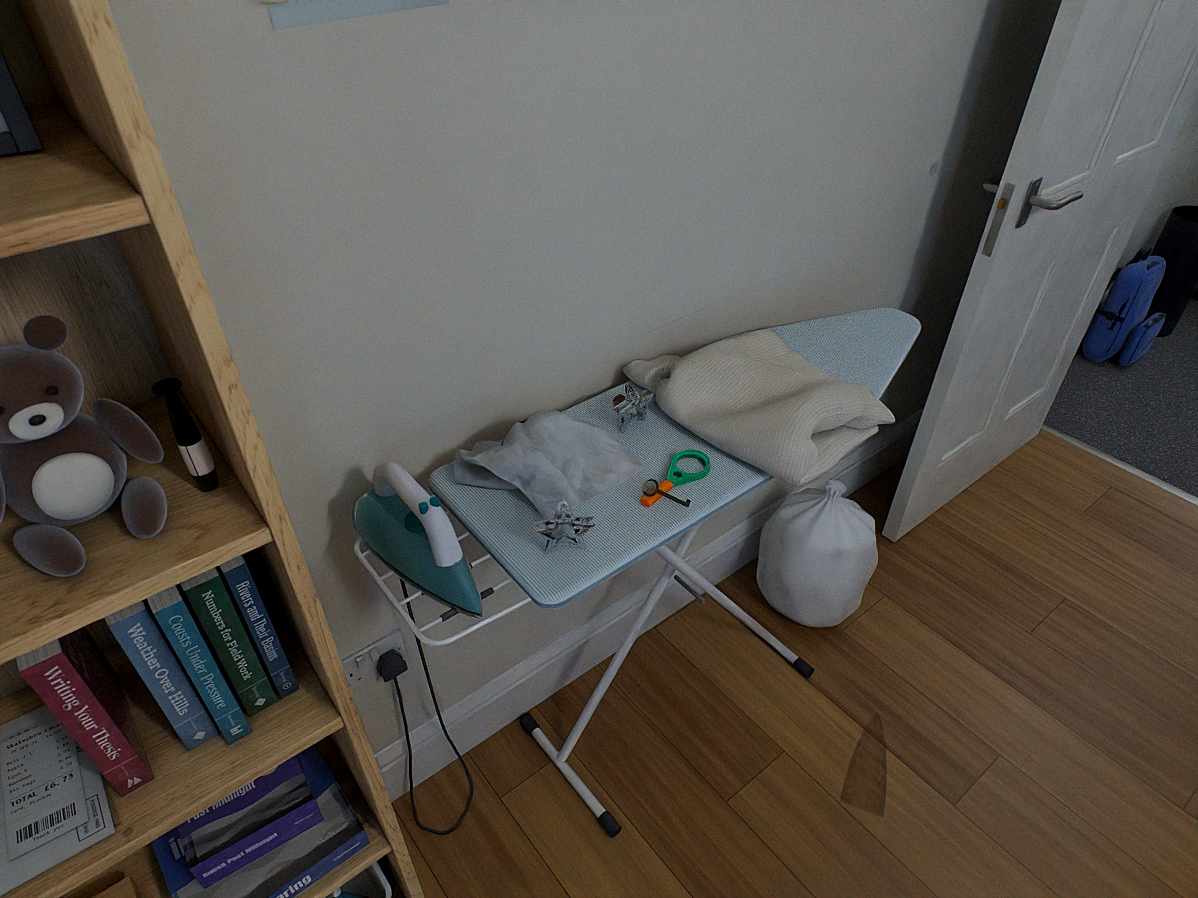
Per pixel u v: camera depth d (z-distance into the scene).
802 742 1.772
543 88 1.039
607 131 1.142
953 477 2.298
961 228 2.022
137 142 0.507
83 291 0.792
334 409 1.088
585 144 1.129
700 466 1.219
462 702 1.659
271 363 0.992
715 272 1.470
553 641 1.780
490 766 1.725
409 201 0.999
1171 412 2.767
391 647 1.414
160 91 0.770
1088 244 2.050
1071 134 1.639
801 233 1.582
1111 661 1.945
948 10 1.514
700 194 1.335
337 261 0.979
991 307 1.812
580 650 1.845
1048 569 2.184
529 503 1.152
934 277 2.067
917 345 2.220
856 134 1.529
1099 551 2.238
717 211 1.385
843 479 2.330
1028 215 1.665
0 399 0.615
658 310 1.421
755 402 1.272
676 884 1.535
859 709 1.838
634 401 1.248
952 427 2.067
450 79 0.951
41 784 0.870
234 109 0.819
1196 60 1.843
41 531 0.673
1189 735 1.788
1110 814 1.645
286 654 1.013
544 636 1.745
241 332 0.947
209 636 0.841
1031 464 2.541
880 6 1.382
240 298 0.925
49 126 0.646
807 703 1.850
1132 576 2.164
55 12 0.509
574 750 1.755
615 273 1.302
